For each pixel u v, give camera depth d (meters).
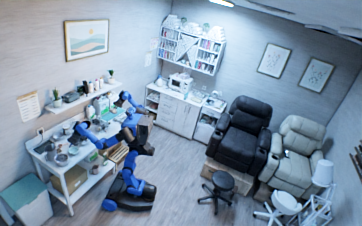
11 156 1.792
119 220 2.419
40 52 1.713
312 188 2.638
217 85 3.922
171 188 3.018
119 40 2.693
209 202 2.935
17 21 1.398
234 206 2.953
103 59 2.554
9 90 1.565
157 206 2.709
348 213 1.895
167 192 2.942
